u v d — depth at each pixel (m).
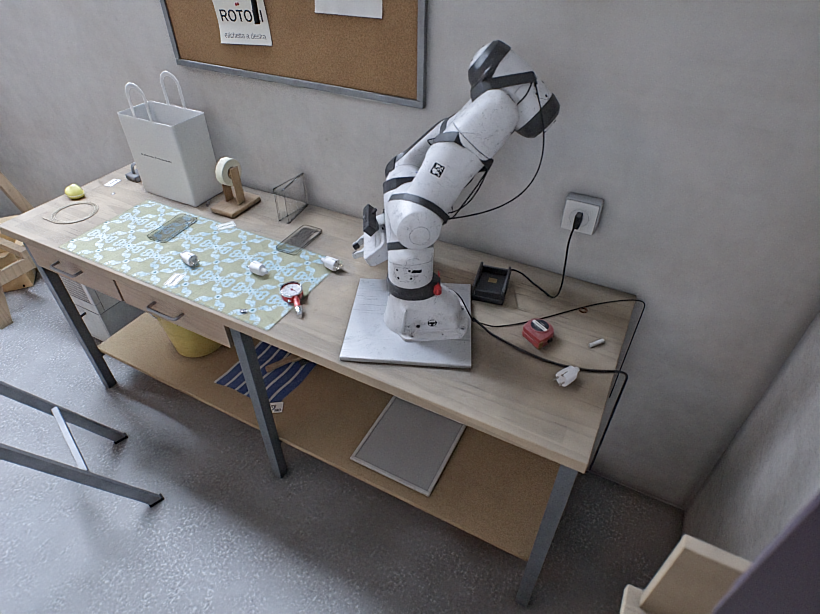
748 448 1.427
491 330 1.347
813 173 1.101
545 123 1.074
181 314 1.543
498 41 1.045
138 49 1.829
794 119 1.063
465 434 1.862
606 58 1.160
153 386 2.325
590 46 1.161
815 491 0.987
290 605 1.627
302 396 1.998
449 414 1.162
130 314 2.510
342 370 1.264
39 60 2.131
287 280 1.512
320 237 1.694
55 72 2.127
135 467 2.007
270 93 1.664
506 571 1.706
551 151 1.341
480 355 1.277
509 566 1.718
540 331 1.291
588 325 1.362
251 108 1.739
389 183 1.139
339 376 2.078
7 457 1.416
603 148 1.275
